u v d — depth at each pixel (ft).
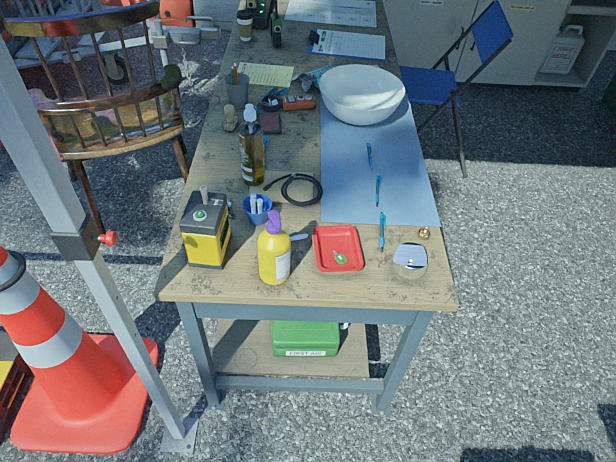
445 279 3.480
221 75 5.407
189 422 5.008
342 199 4.027
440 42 9.433
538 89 10.445
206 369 4.438
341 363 4.910
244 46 5.944
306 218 3.853
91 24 4.456
